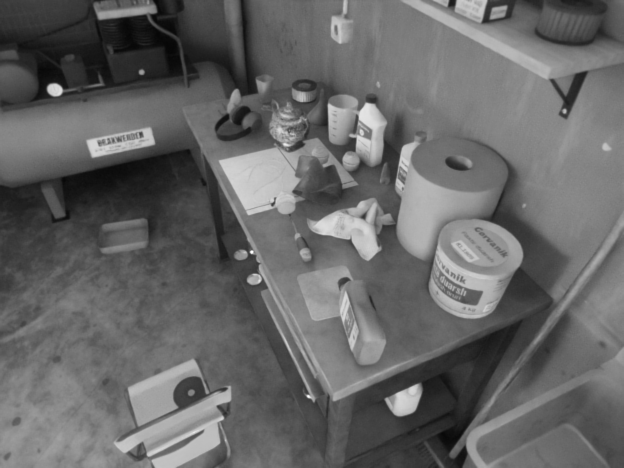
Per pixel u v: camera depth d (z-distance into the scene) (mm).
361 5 1667
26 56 2355
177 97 2602
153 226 2700
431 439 1725
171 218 2753
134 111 2530
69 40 2564
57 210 2688
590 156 1009
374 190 1543
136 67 2464
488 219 1224
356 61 1808
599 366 1078
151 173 3079
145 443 1482
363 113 1561
